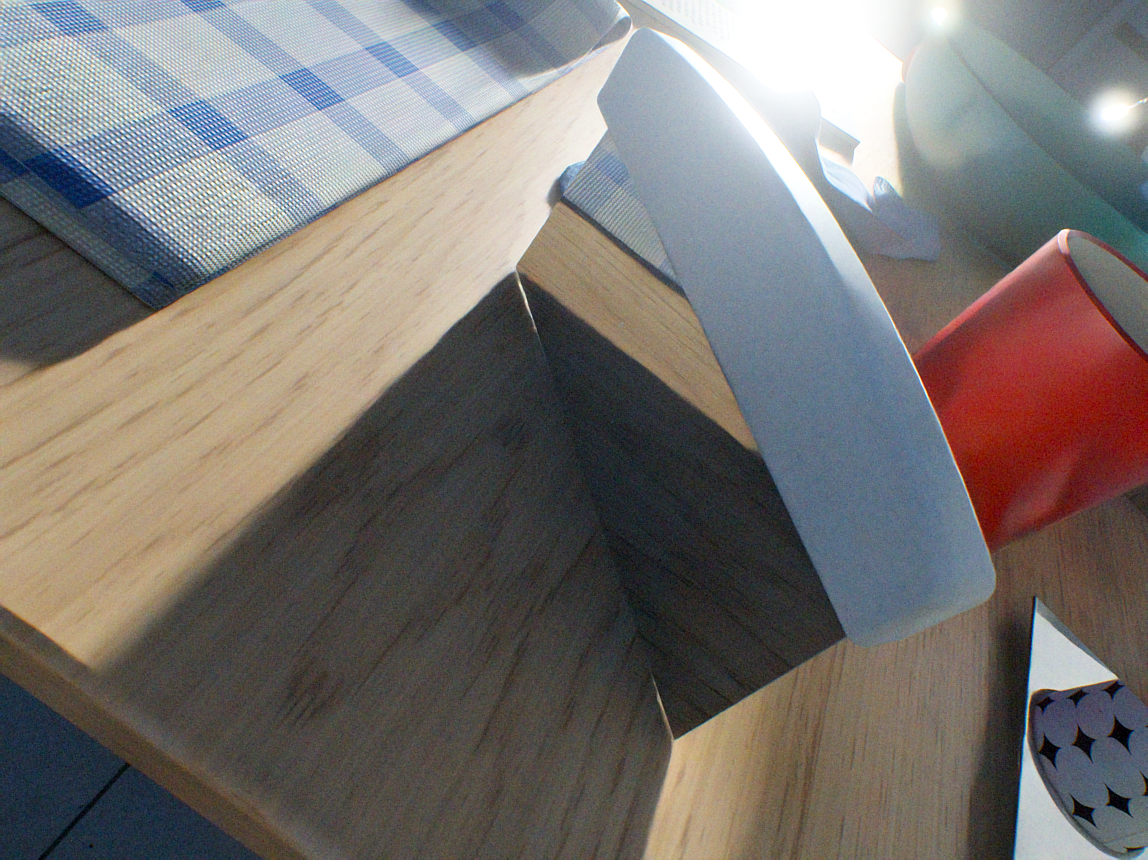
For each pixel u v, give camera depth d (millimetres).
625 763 166
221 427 164
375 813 136
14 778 680
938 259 448
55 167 172
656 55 175
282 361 181
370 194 231
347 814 134
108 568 138
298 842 129
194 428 161
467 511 183
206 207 189
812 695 204
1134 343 201
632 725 172
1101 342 205
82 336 160
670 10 449
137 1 220
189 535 148
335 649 149
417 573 167
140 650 133
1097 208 400
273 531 157
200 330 175
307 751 137
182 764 128
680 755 174
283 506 161
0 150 169
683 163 166
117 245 171
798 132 410
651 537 183
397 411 190
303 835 130
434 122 262
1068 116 580
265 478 162
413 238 230
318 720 140
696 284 162
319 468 170
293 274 198
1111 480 224
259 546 153
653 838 159
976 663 247
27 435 144
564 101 329
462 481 187
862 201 382
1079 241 244
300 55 243
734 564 160
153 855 697
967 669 243
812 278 136
